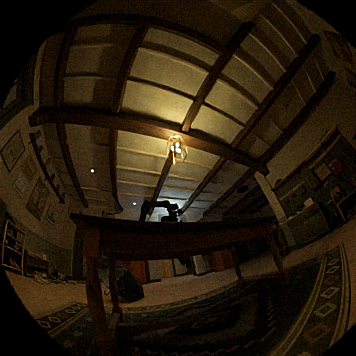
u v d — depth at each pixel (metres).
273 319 0.332
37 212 1.069
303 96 1.723
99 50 0.617
